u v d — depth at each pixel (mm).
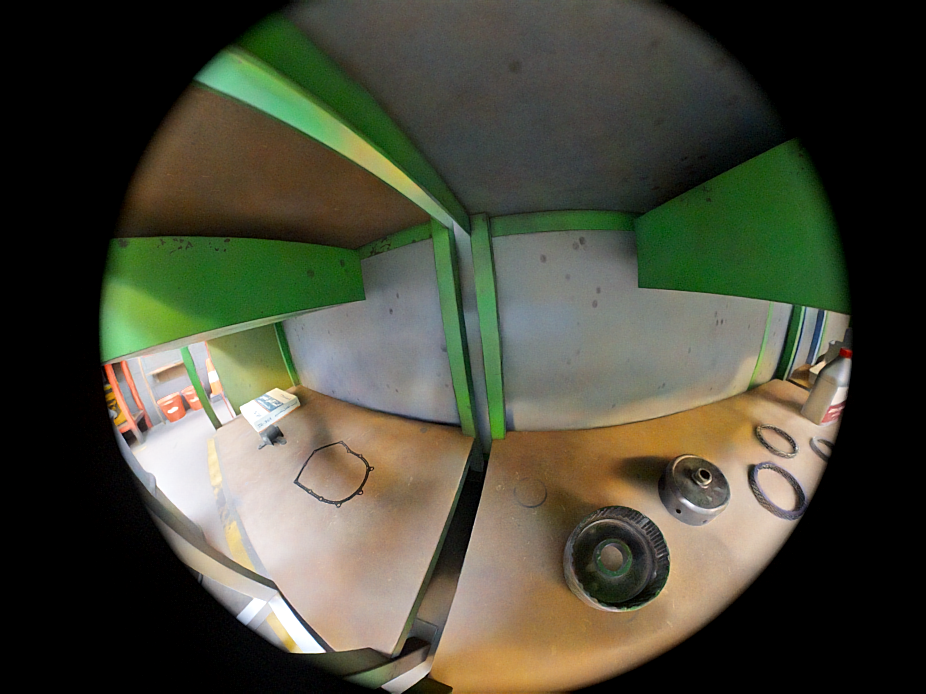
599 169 161
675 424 307
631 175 154
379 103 65
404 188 192
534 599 79
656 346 344
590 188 216
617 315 359
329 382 722
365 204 251
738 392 250
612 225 297
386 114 76
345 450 407
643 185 168
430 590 149
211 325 87
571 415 451
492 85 64
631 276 328
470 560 156
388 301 501
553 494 267
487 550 173
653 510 146
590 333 388
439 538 199
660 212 154
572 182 206
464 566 145
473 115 95
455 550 261
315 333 657
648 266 214
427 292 463
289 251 202
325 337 638
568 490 266
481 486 473
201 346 652
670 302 308
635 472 244
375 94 56
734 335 240
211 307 86
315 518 177
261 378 622
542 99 74
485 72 53
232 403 413
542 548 162
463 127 109
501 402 429
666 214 144
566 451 374
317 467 318
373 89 51
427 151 137
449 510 260
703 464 139
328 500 232
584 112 78
